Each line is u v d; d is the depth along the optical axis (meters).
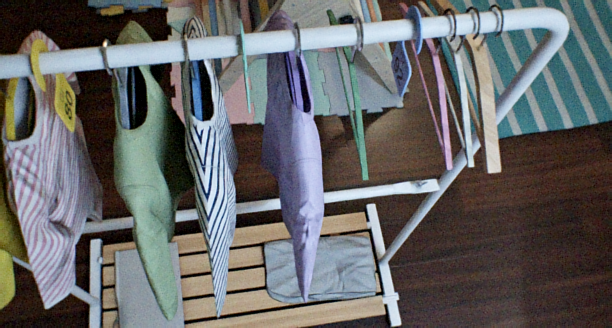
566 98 2.172
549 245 1.913
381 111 2.106
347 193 1.144
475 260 1.876
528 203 1.978
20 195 0.641
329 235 1.887
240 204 1.122
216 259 0.718
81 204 0.847
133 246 1.758
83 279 1.780
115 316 1.664
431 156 2.039
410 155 2.036
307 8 1.570
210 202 0.668
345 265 1.733
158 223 0.721
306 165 0.677
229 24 1.897
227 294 1.784
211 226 0.680
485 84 0.703
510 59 2.242
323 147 2.031
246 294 1.712
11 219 0.770
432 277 1.843
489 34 2.291
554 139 2.097
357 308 1.712
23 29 2.187
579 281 1.864
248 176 1.966
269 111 0.826
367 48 1.825
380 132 2.071
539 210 1.968
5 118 0.661
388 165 2.013
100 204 0.983
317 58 2.189
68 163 0.783
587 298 1.840
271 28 0.783
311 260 0.762
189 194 1.925
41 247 0.678
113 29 2.210
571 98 2.173
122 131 0.651
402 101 2.135
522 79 0.790
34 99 0.780
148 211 0.695
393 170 2.006
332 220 1.831
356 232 1.897
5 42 2.156
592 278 1.871
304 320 1.688
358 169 2.000
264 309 1.770
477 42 0.720
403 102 2.133
